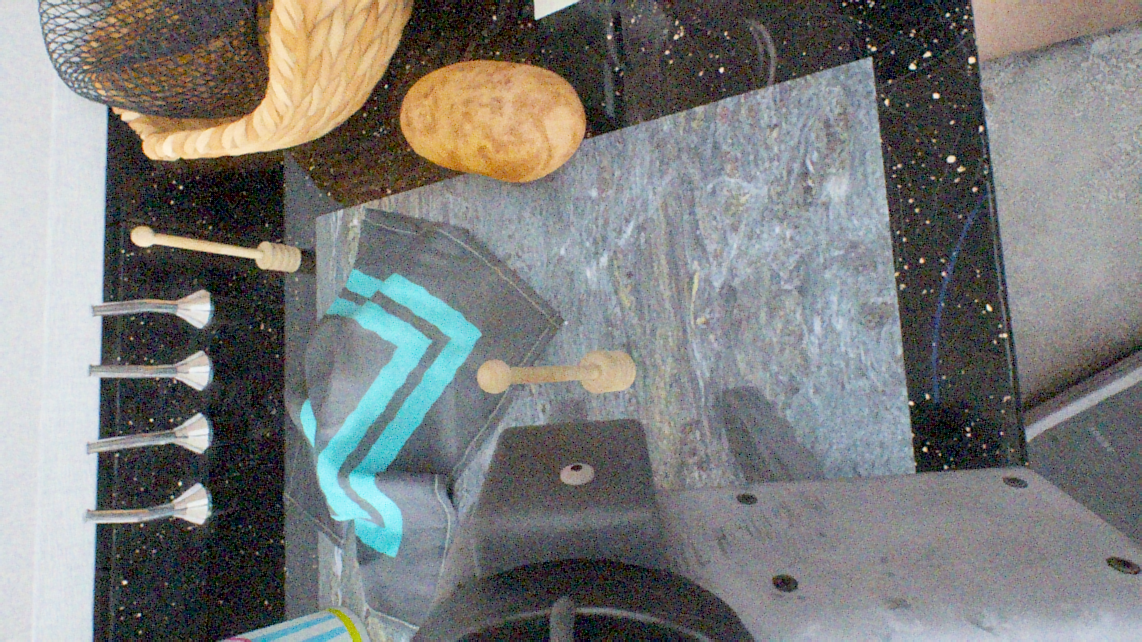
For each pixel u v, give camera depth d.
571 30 0.332
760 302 0.265
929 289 0.234
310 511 0.420
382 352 0.350
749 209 0.270
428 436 0.359
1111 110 0.889
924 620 0.093
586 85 0.325
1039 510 0.113
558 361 0.320
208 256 0.518
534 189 0.336
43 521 0.415
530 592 0.088
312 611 0.421
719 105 0.281
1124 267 0.869
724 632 0.088
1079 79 0.911
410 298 0.351
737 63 0.280
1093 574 0.097
